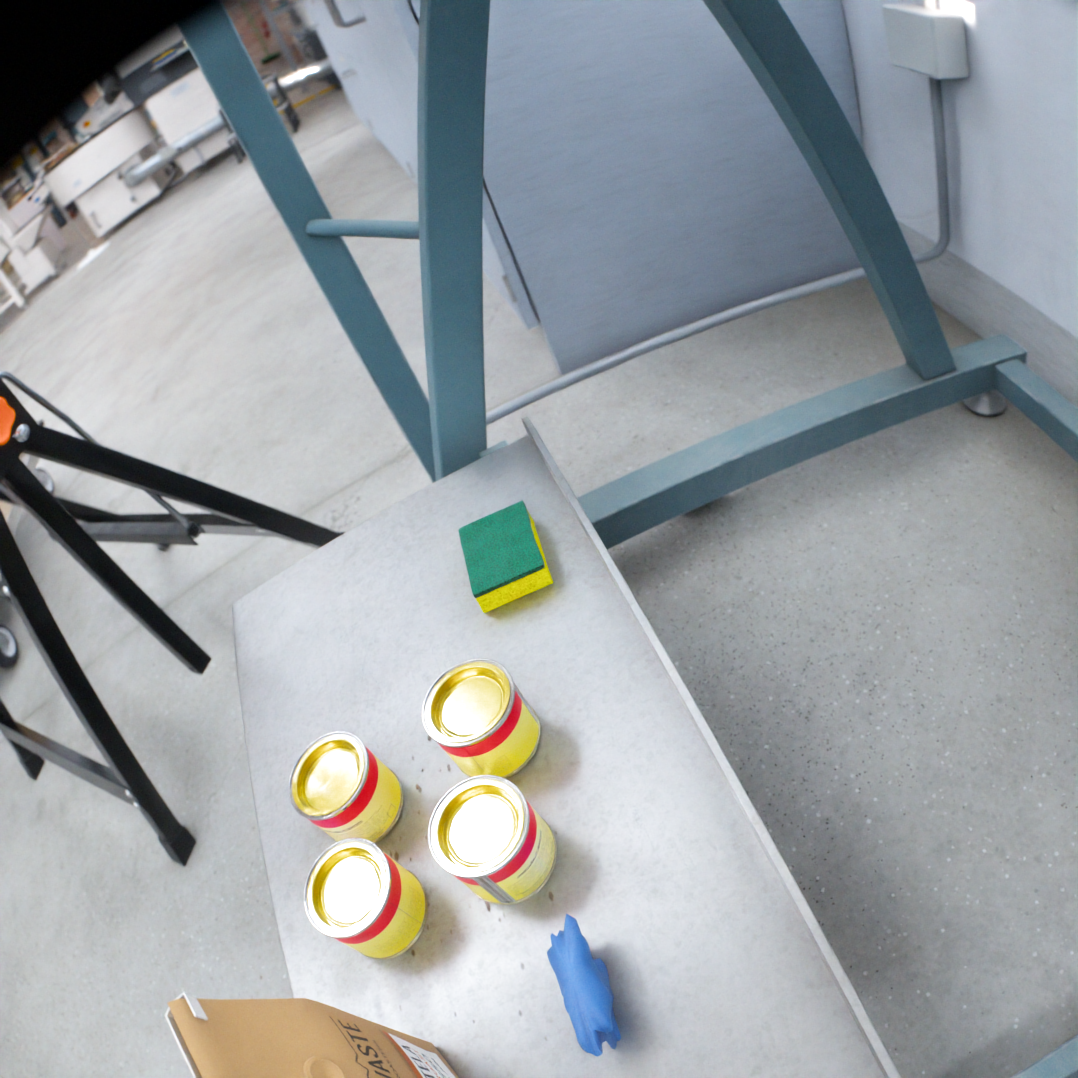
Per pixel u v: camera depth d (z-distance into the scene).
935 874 0.727
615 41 0.703
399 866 0.505
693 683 0.864
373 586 0.661
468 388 0.670
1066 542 0.849
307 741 0.604
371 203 1.838
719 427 1.030
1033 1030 0.648
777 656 0.857
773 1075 0.436
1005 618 0.823
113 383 1.746
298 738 0.608
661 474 0.877
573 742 0.552
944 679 0.807
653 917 0.489
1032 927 0.686
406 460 1.144
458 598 0.632
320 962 0.521
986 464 0.920
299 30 3.691
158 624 0.794
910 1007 0.681
